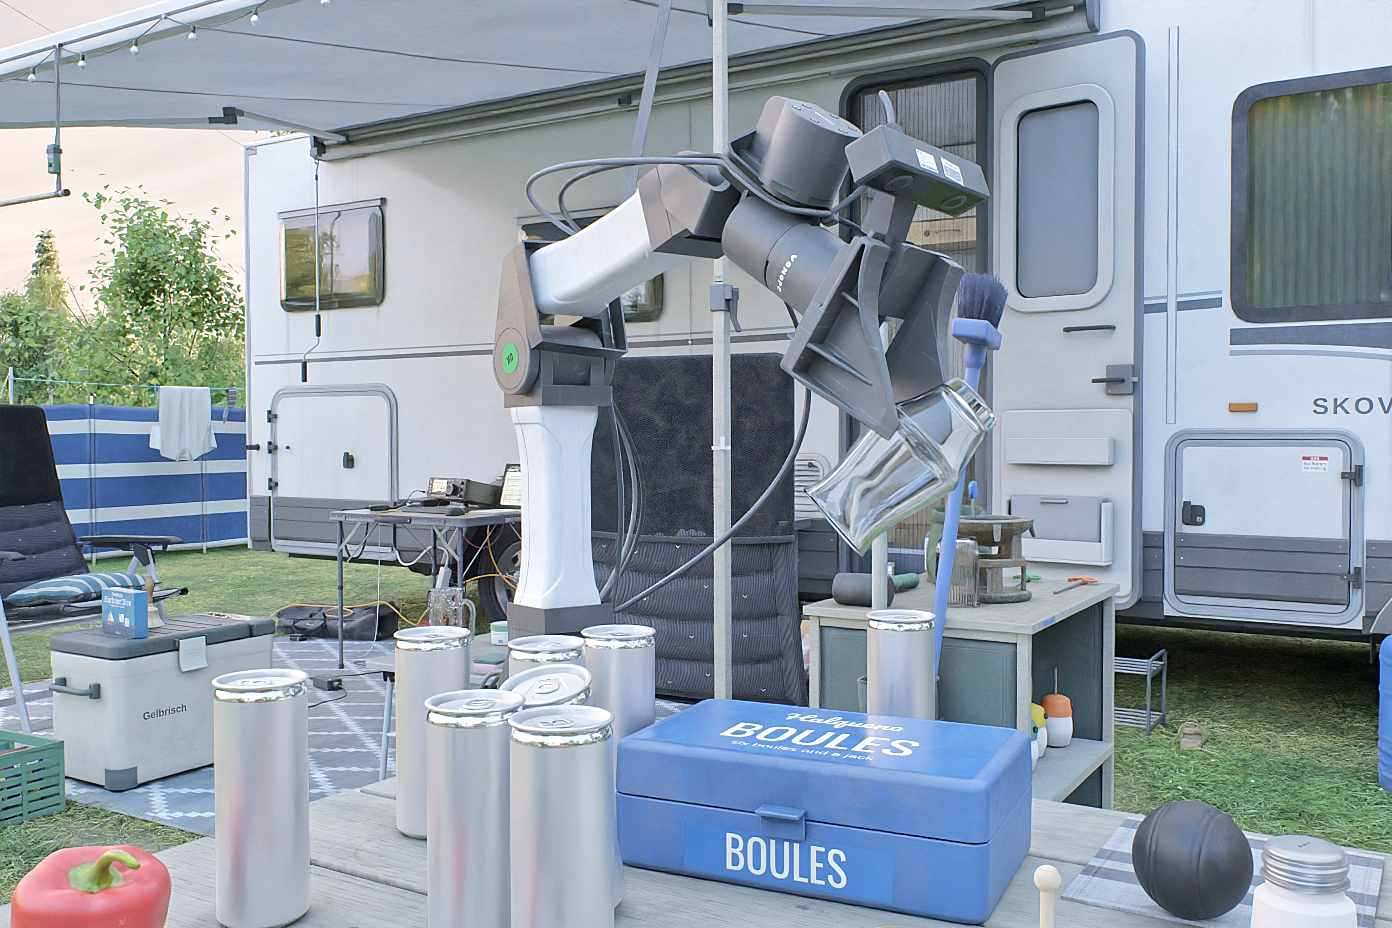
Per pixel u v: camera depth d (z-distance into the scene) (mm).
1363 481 3973
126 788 3569
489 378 5911
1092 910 807
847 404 781
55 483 4532
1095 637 2508
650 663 964
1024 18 4395
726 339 2358
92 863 715
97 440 9446
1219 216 4184
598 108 5446
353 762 3880
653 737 894
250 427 6834
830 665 2185
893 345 850
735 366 2567
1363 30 3945
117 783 3558
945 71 4686
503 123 5729
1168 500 4284
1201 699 4620
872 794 804
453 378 6033
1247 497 4150
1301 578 4051
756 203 858
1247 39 4125
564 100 5550
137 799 3501
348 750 4025
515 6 3602
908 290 829
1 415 4416
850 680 2167
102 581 4040
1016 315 4457
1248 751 3992
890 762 826
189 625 3880
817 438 5001
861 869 808
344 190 6400
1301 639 6113
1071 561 4241
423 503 5625
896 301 828
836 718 951
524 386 1056
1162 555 4291
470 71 4696
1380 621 3933
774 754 847
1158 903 785
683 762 864
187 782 3665
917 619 1032
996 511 4524
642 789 878
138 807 3429
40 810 3341
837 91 4917
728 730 914
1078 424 4298
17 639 6176
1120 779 3690
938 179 779
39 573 4327
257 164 6752
